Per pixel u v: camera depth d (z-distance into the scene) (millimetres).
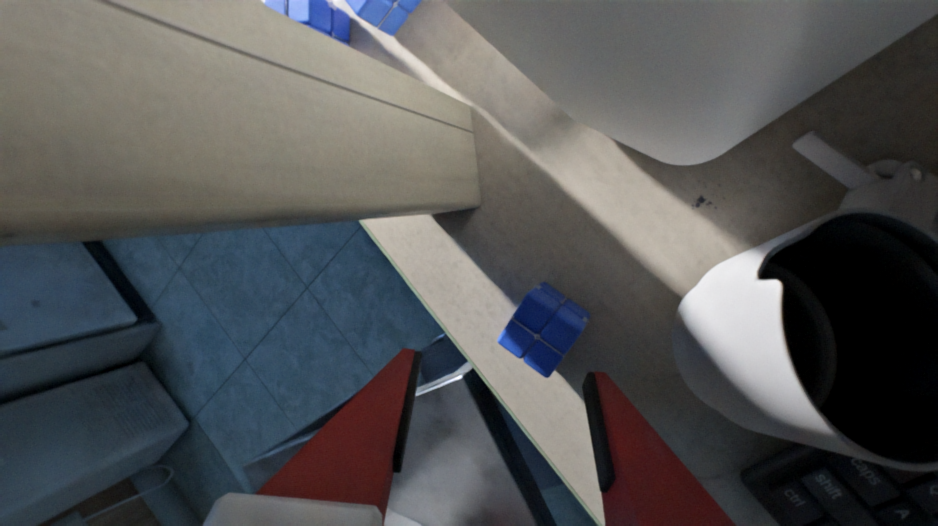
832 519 254
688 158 202
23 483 1239
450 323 330
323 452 90
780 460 259
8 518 1213
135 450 1453
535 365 269
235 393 1530
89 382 1477
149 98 106
